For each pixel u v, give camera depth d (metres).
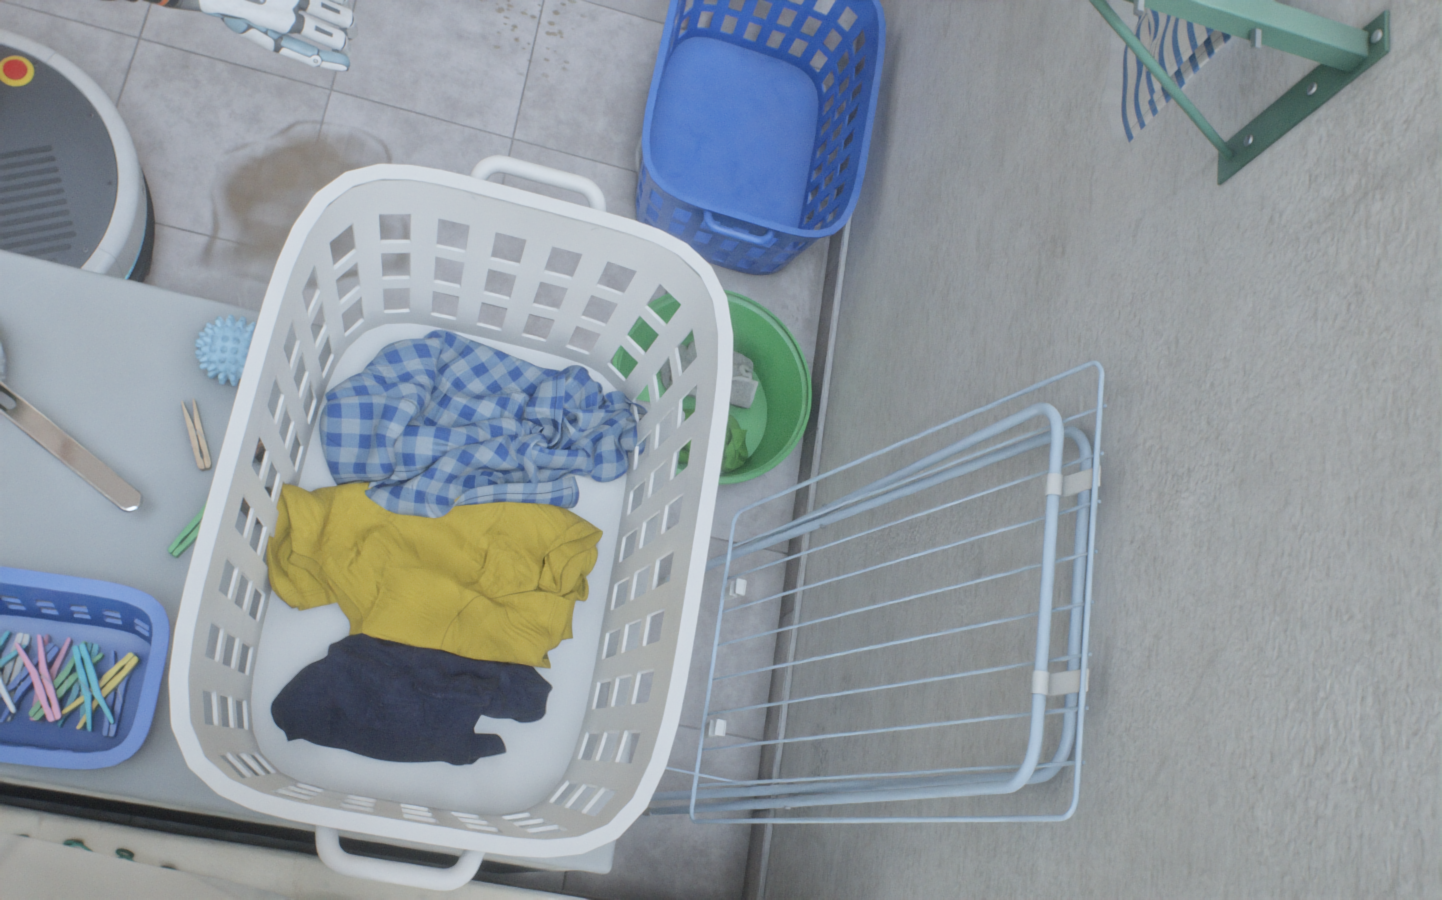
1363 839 0.944
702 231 2.468
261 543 1.252
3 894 0.839
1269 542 1.121
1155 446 1.331
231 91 2.459
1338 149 1.147
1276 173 1.230
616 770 1.200
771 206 2.682
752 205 2.672
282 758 1.291
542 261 1.311
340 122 2.498
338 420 1.344
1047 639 1.368
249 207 2.408
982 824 1.516
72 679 1.241
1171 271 1.376
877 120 2.595
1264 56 1.294
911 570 1.899
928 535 1.866
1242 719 1.104
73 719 1.253
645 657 1.235
